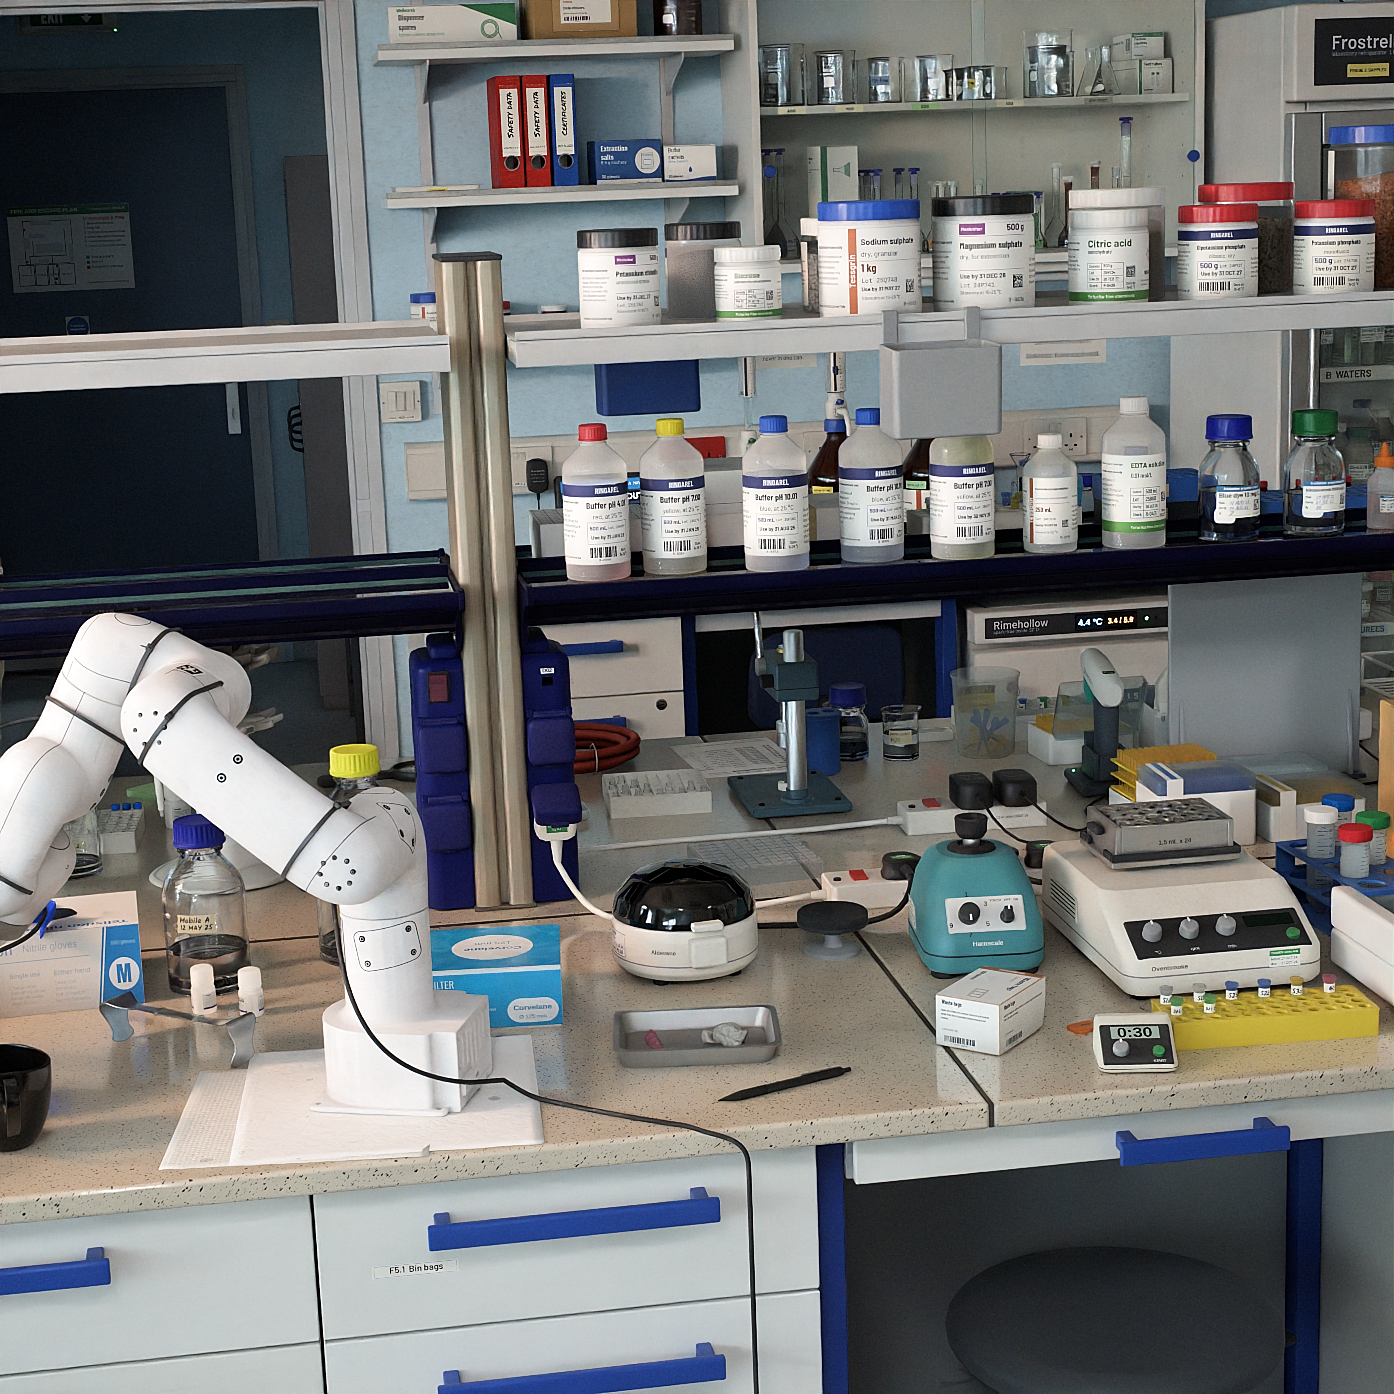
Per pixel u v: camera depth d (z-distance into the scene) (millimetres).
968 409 2674
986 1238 2886
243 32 8771
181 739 2131
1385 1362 2779
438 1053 2243
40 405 8981
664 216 5438
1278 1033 2351
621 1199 2234
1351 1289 2858
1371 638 5756
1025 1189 2882
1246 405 5203
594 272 2701
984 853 2610
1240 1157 2919
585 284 2714
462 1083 2241
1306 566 2929
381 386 5383
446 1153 2163
